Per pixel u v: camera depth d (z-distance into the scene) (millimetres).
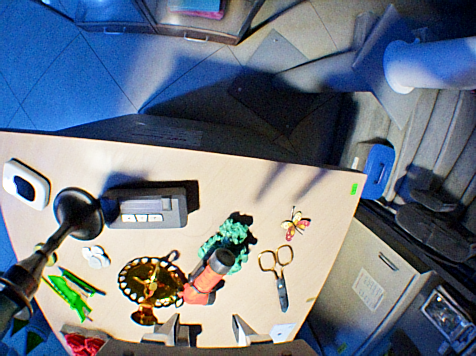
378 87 388
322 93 1206
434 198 651
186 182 292
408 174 1118
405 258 748
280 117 1195
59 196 252
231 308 395
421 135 1062
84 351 337
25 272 134
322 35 1088
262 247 354
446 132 913
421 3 1094
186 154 280
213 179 299
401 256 762
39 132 236
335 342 1030
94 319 348
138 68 972
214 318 398
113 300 338
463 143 920
